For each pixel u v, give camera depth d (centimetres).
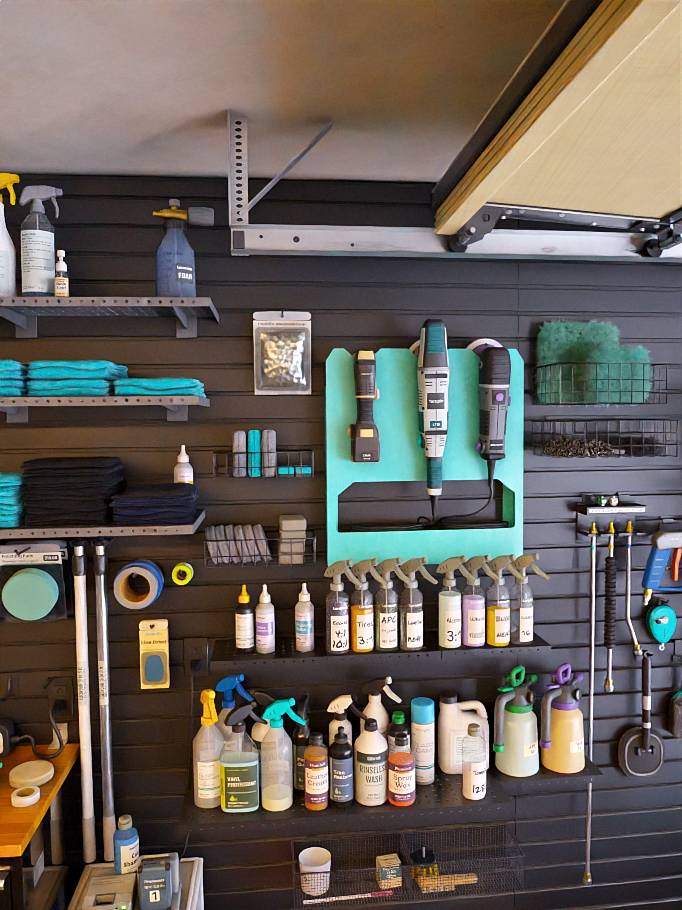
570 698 192.5
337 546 189.1
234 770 172.9
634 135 108.8
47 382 159.8
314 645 188.4
